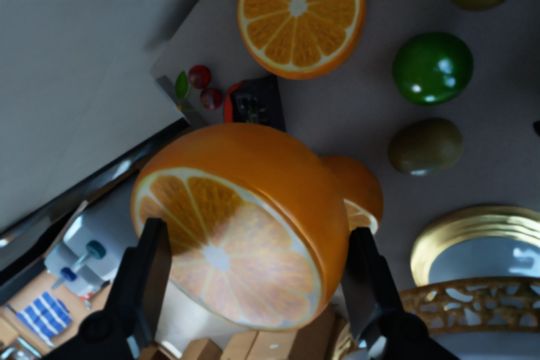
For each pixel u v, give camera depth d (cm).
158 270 11.8
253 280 12.7
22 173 41.4
